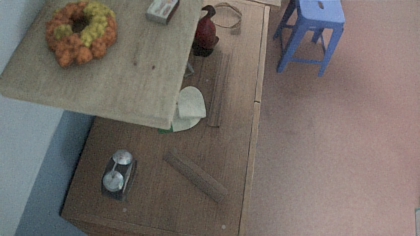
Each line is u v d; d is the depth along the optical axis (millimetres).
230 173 799
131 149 799
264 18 1081
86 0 472
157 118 424
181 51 480
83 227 789
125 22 496
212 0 1091
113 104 424
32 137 549
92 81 438
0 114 444
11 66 434
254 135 861
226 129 857
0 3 396
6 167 481
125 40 479
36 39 462
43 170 610
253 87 932
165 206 741
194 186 772
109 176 631
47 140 608
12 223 519
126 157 656
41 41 461
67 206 712
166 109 430
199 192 767
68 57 426
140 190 752
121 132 818
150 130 830
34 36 465
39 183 601
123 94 433
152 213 730
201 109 866
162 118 424
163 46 481
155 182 766
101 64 453
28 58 444
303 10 1716
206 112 875
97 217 709
